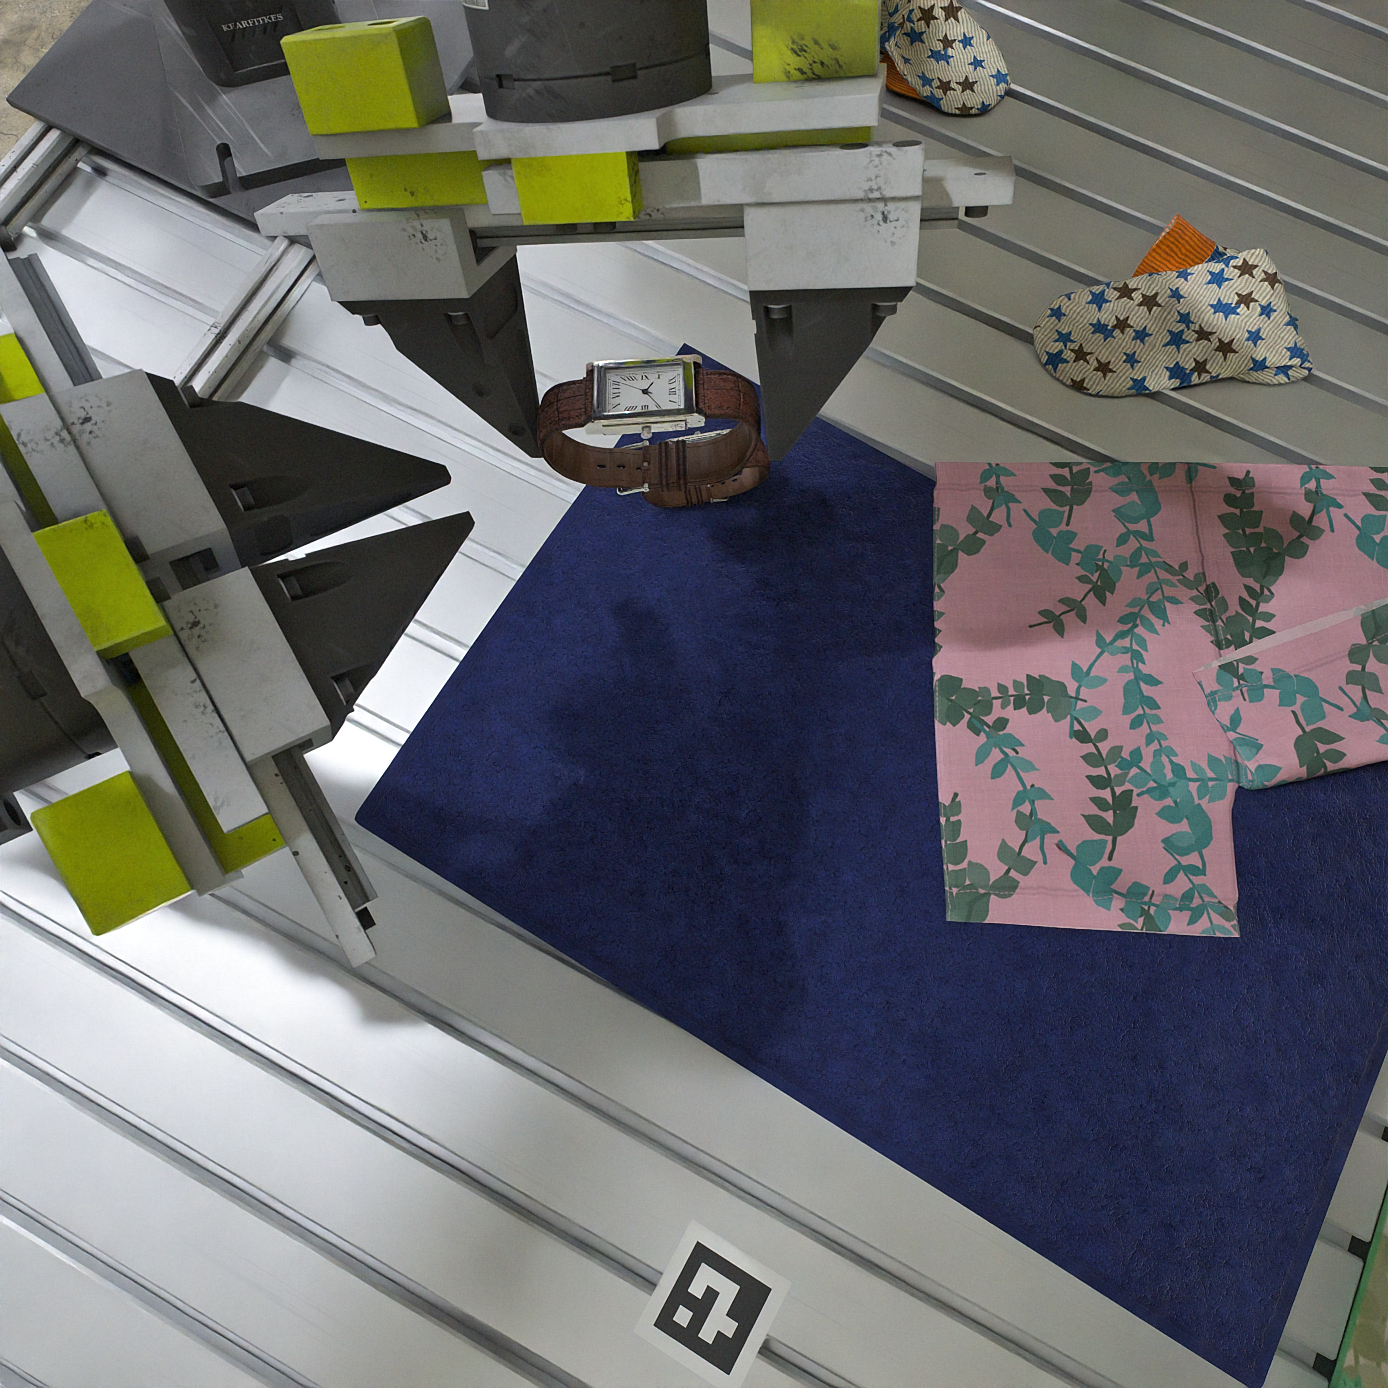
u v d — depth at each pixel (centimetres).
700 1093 43.9
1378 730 47.5
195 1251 41.8
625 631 49.1
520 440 30.1
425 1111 43.5
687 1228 42.5
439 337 26.5
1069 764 47.6
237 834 21.3
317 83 21.6
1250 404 53.7
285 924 46.6
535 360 53.5
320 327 53.7
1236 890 46.2
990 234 56.6
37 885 45.7
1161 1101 43.9
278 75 53.5
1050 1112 43.7
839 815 46.9
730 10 60.1
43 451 20.3
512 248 27.4
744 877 46.1
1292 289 56.3
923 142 20.7
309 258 53.2
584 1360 41.1
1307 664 49.1
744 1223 42.6
